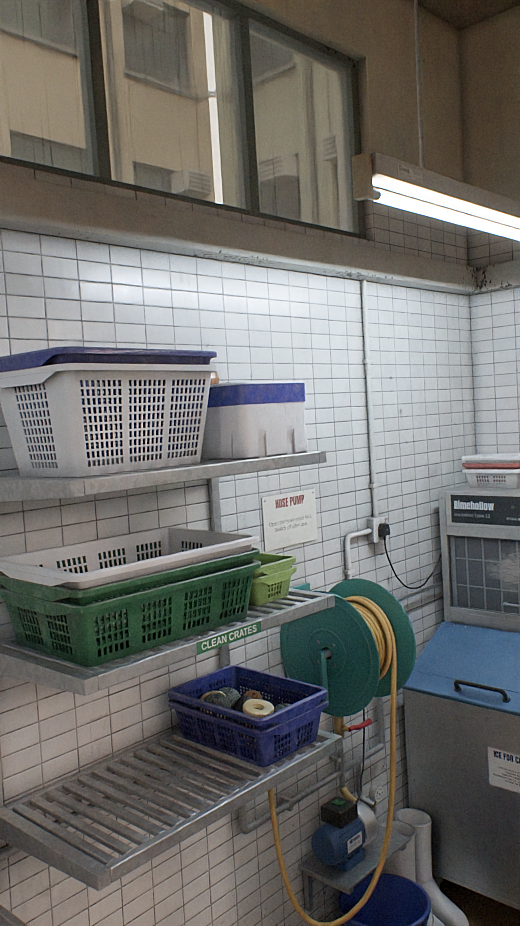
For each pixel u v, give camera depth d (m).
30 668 1.579
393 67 2.957
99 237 1.926
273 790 2.449
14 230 1.809
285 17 2.514
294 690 2.072
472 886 2.764
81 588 1.495
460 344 3.325
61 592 1.506
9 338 1.798
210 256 2.228
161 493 2.123
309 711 1.944
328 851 2.451
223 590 1.752
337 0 2.705
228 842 2.304
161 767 2.120
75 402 1.506
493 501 2.928
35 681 1.569
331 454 2.673
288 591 2.017
